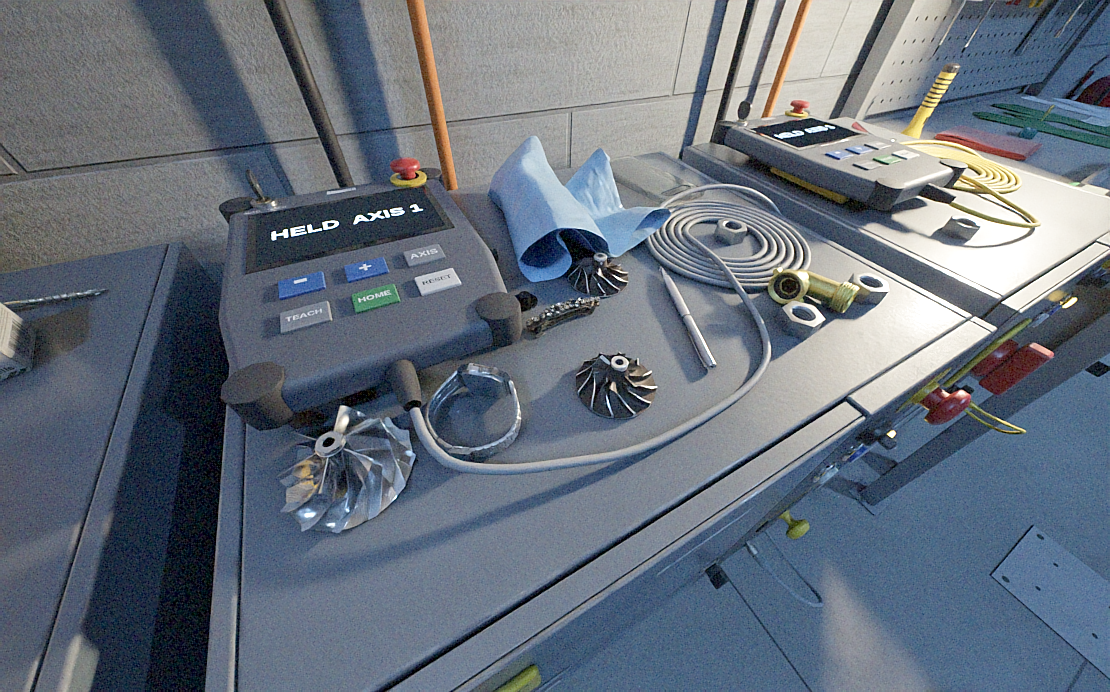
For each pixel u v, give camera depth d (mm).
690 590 1022
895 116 1050
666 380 291
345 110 459
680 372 297
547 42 519
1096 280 513
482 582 194
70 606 182
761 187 559
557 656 266
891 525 1159
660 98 658
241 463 235
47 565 193
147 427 261
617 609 262
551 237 412
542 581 196
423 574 196
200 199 446
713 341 323
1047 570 1082
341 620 181
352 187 402
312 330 252
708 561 436
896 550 1110
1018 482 1272
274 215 353
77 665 170
